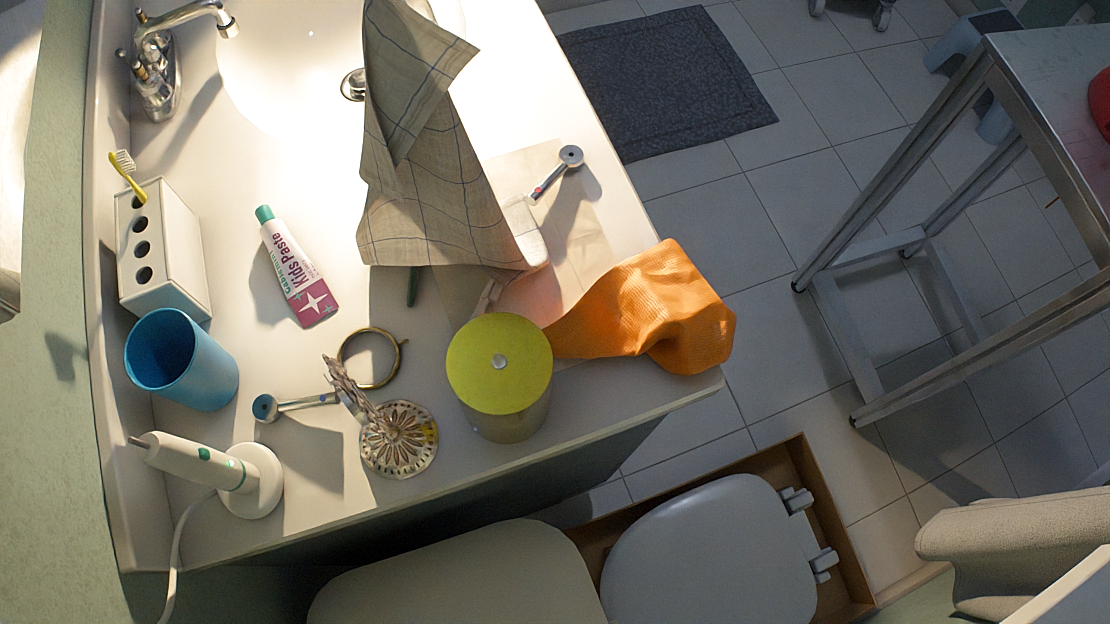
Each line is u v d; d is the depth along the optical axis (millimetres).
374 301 600
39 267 450
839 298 1397
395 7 322
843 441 1413
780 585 1195
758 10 1923
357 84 857
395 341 580
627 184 651
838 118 1764
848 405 1446
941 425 1427
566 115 683
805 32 1895
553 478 849
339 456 545
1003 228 1643
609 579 1207
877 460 1396
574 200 643
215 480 446
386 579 711
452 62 352
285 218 632
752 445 1410
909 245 1480
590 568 1305
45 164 493
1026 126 737
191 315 569
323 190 645
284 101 825
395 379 572
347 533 671
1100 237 663
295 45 870
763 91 1791
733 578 1202
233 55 758
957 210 1335
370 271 611
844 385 1464
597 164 660
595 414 564
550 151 664
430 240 575
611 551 1235
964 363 999
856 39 1896
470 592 705
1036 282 1580
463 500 733
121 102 664
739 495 1266
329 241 623
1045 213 1670
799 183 1672
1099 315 1545
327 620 689
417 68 358
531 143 668
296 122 814
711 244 1596
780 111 1764
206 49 724
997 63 749
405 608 696
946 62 1882
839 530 1253
